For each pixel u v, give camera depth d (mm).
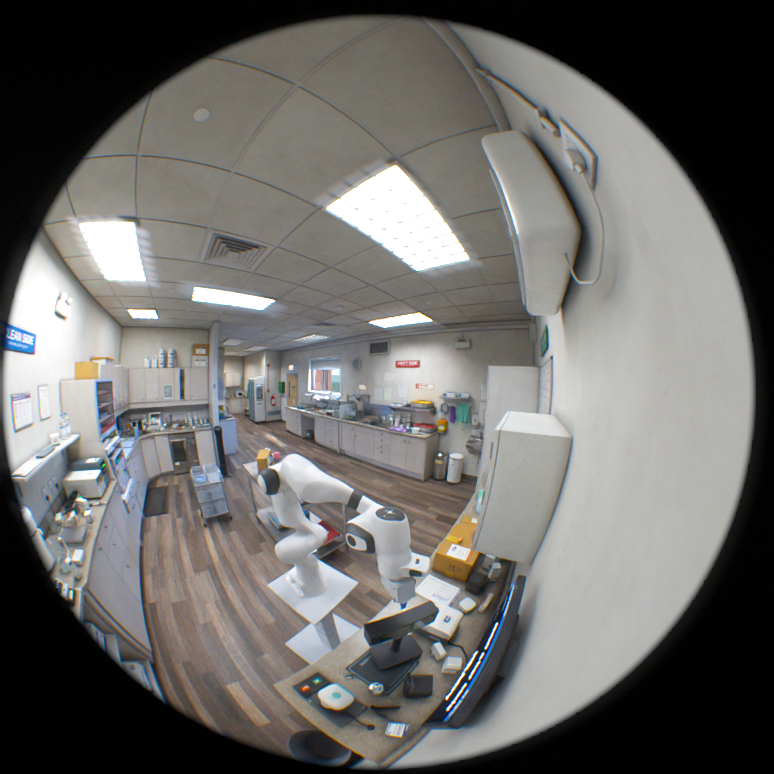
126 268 809
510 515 531
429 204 967
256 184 683
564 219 193
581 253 251
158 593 580
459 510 2771
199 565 1199
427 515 2715
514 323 3147
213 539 1667
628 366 149
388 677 278
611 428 196
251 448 5057
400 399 4762
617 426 176
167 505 1882
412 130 437
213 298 2203
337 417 5450
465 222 1090
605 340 224
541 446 486
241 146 386
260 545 1831
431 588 758
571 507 302
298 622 963
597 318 249
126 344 2201
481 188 742
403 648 403
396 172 724
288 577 764
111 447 994
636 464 109
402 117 366
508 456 550
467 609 569
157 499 1885
